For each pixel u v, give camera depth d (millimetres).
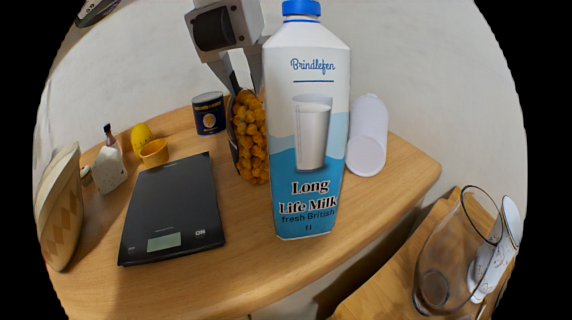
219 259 215
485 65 146
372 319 143
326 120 164
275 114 159
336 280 319
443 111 306
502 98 126
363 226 243
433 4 200
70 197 158
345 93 154
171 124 502
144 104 449
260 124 270
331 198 209
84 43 221
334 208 217
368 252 334
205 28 154
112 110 396
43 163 222
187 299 171
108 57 316
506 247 59
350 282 373
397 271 179
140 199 273
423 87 337
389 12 327
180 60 448
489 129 194
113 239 221
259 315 252
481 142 224
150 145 400
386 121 352
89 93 321
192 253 214
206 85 520
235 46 189
